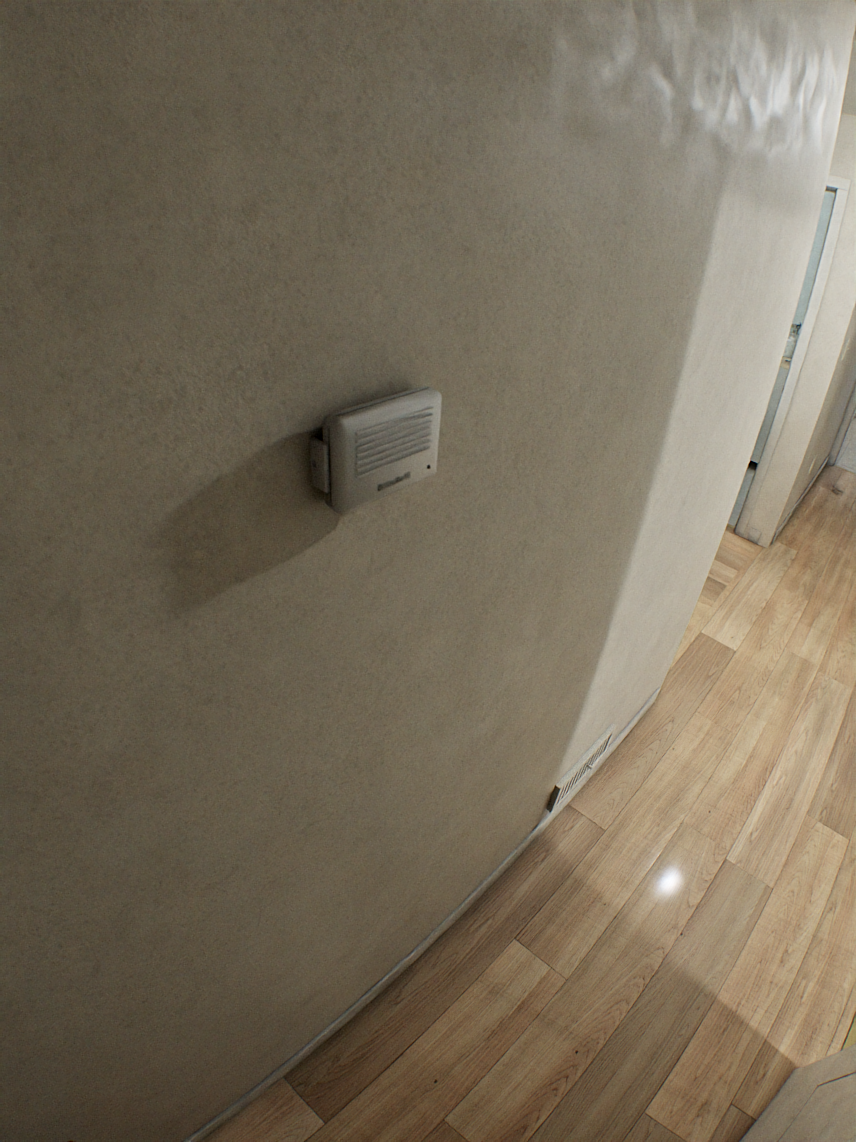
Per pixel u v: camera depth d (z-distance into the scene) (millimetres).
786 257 1191
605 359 728
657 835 1796
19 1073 460
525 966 1438
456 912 1492
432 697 781
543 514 785
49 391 280
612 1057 1222
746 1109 1071
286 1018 977
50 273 252
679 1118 1074
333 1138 1034
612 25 451
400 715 737
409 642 674
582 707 1433
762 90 748
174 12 224
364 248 392
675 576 1578
